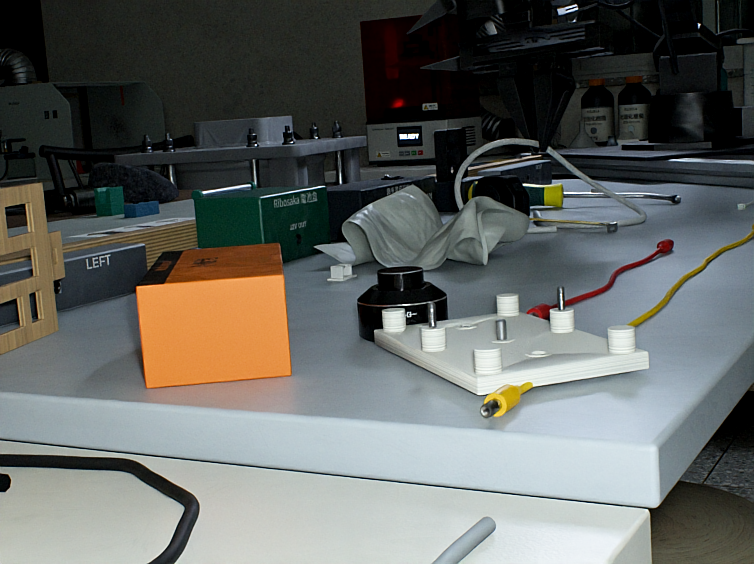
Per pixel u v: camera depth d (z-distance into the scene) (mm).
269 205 955
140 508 436
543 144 1107
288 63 3733
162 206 1762
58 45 4179
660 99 1755
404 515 409
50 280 712
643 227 1062
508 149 3423
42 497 457
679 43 1737
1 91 3672
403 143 3105
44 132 3614
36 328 693
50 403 544
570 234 1046
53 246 717
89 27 4097
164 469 483
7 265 783
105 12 4052
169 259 632
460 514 406
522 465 432
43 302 703
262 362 548
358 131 3652
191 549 390
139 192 1790
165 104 3994
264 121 2488
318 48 3672
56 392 551
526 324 586
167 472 479
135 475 472
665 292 712
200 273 565
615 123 3258
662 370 513
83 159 3243
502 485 438
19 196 679
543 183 1642
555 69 1083
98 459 486
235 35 3812
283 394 516
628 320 632
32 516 435
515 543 376
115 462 483
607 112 3150
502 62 1115
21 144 3669
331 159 3716
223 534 402
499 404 453
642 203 1293
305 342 631
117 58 4061
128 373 582
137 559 385
